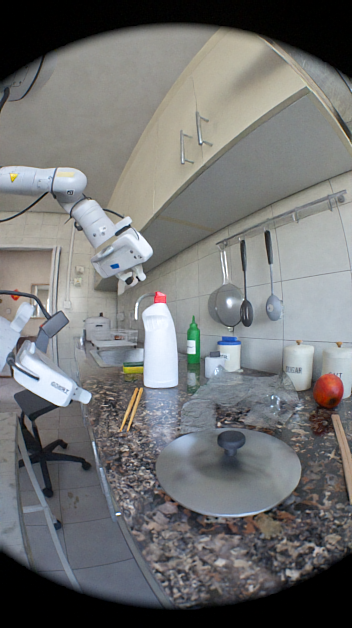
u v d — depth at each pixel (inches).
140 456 9.42
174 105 24.93
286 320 24.84
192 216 31.17
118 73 24.89
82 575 12.39
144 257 17.17
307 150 13.65
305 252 21.89
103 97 31.95
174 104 24.94
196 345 36.09
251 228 27.76
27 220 83.93
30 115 30.15
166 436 11.75
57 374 8.11
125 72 24.93
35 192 13.19
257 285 29.23
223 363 26.06
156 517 5.19
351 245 16.44
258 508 4.96
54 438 57.09
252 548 3.40
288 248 24.09
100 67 21.92
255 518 4.75
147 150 35.94
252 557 3.03
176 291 51.14
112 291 107.97
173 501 6.12
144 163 36.93
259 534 3.95
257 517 4.78
